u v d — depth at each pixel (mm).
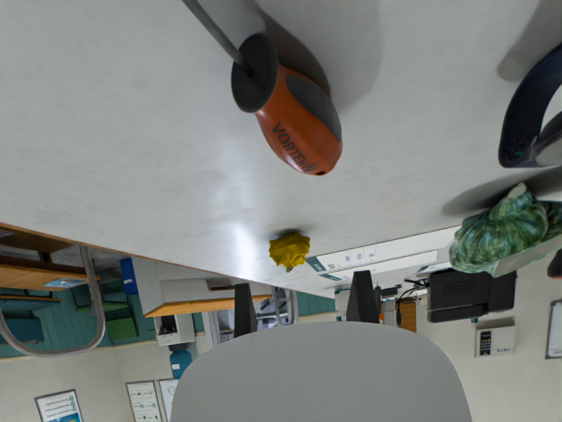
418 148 212
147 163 183
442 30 130
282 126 130
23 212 223
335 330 70
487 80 162
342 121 171
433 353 73
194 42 117
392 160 222
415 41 132
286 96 122
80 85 129
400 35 128
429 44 135
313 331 70
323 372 65
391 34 127
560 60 155
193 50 120
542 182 319
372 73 143
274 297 2938
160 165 187
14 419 3366
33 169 177
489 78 161
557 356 2781
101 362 4352
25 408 3465
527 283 2731
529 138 175
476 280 873
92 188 202
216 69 129
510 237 317
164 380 4356
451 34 133
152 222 267
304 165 153
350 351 67
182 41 116
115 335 4297
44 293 3674
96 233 274
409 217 357
